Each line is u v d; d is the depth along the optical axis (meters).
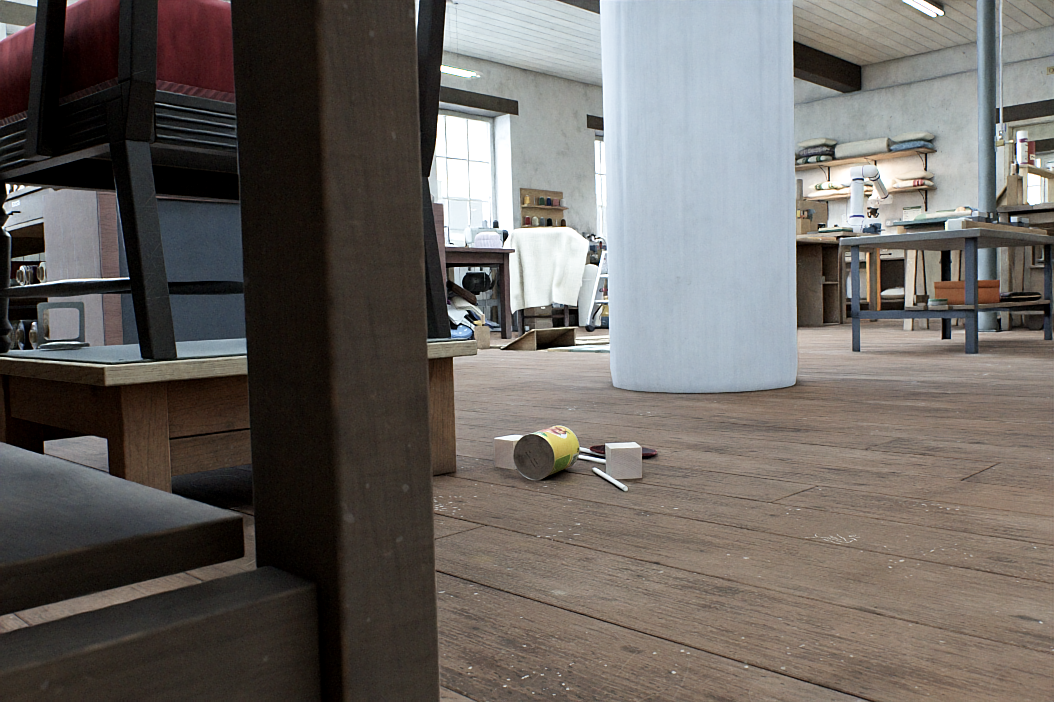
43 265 4.133
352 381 0.352
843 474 1.430
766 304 2.728
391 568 0.367
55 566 0.342
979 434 1.783
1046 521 1.107
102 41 1.212
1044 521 1.107
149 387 1.169
